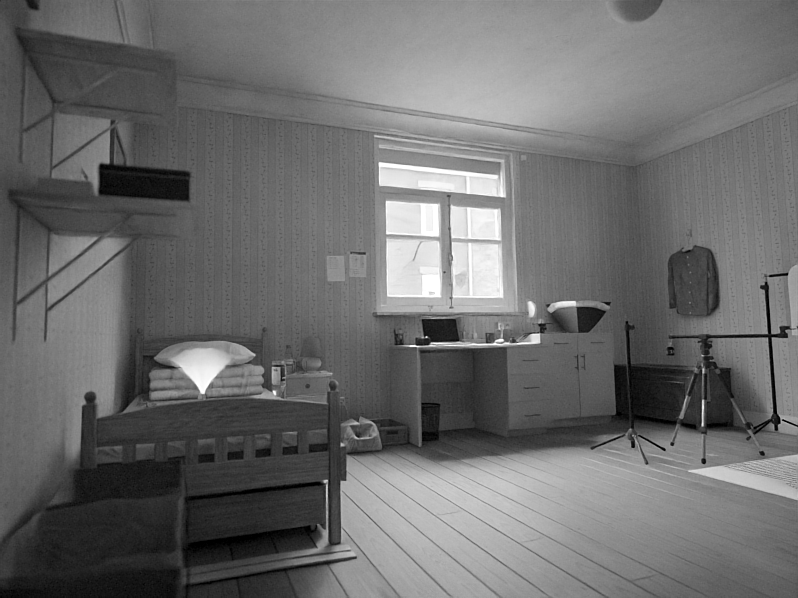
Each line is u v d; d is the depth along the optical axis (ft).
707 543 6.719
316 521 7.225
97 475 5.306
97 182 7.659
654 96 14.321
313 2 10.064
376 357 14.528
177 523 3.914
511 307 16.430
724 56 12.292
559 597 5.406
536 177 16.960
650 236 17.874
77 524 4.028
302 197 14.122
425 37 11.307
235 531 6.841
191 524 6.660
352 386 14.217
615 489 9.095
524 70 12.792
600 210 17.816
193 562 6.399
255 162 13.740
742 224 14.913
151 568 2.926
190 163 13.154
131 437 6.141
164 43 11.373
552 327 16.733
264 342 13.277
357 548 6.742
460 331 15.533
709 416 14.588
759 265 14.454
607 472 10.209
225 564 6.196
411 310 15.195
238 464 6.543
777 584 5.607
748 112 14.658
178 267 12.866
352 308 14.387
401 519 7.781
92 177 7.256
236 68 12.475
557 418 14.953
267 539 7.092
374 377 14.462
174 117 5.511
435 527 7.434
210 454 6.576
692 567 6.043
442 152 15.972
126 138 11.118
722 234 15.467
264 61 12.180
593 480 9.671
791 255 13.692
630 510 8.010
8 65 3.843
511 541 6.887
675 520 7.555
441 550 6.636
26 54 4.216
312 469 6.867
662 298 17.390
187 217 4.604
